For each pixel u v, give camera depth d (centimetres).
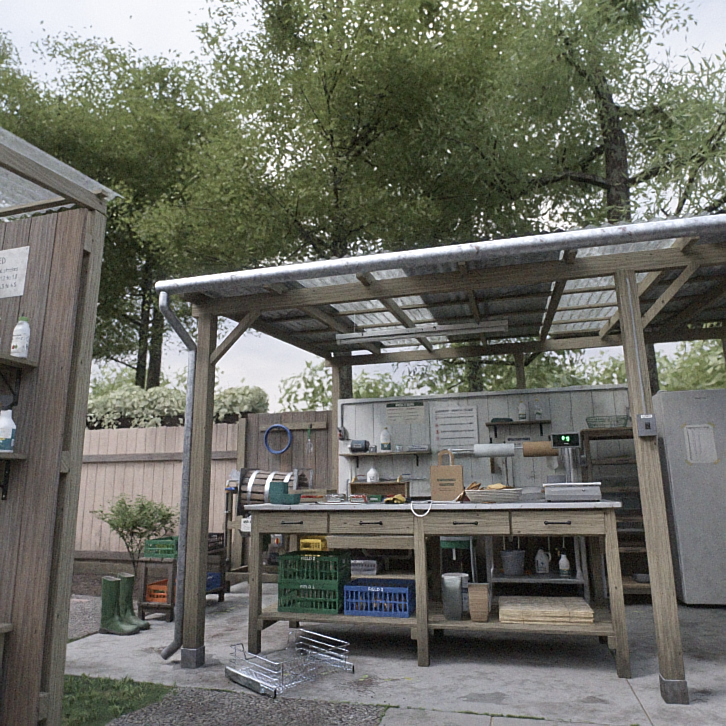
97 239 229.8
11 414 201.4
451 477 349.6
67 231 223.7
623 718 225.8
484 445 381.2
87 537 657.3
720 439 434.0
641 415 264.5
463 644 339.9
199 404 334.4
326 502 378.6
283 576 344.2
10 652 189.1
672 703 238.6
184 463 330.3
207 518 324.5
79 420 212.9
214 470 631.4
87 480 674.3
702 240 298.0
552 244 271.1
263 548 377.8
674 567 443.8
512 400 547.5
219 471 629.5
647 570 491.9
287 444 610.2
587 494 301.8
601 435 463.1
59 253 222.2
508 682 272.1
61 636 195.8
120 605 391.7
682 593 425.5
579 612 296.4
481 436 548.1
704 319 523.3
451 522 310.9
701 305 416.7
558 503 295.6
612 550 286.6
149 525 562.7
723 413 437.4
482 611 306.8
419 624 304.1
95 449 680.8
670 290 278.3
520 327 509.7
